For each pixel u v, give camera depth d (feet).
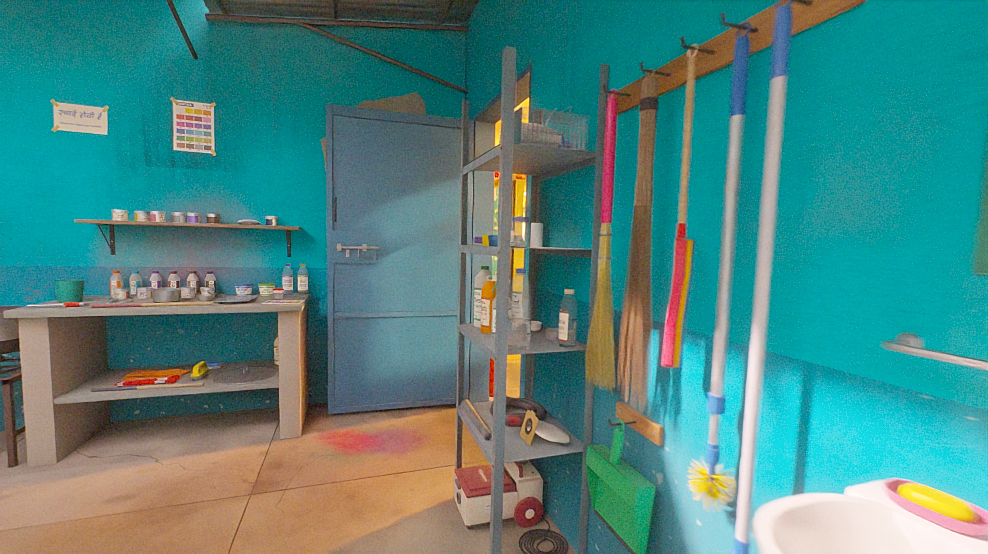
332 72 9.463
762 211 2.615
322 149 9.534
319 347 9.874
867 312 2.343
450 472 7.149
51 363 6.970
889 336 2.248
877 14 2.296
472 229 9.840
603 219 4.231
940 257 2.054
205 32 8.657
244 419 8.994
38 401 6.936
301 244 9.565
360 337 9.248
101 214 8.375
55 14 7.901
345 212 8.941
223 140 8.918
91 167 8.262
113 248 8.467
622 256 4.439
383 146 9.044
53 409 7.016
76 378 7.609
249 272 9.283
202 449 7.692
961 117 1.982
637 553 3.897
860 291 2.375
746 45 2.846
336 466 7.241
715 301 3.315
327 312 8.950
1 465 6.996
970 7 1.953
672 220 3.753
